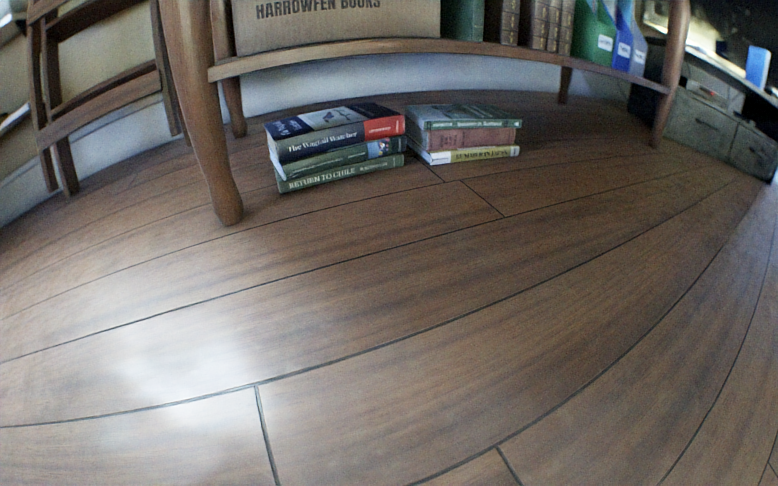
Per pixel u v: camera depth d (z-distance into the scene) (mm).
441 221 369
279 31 329
